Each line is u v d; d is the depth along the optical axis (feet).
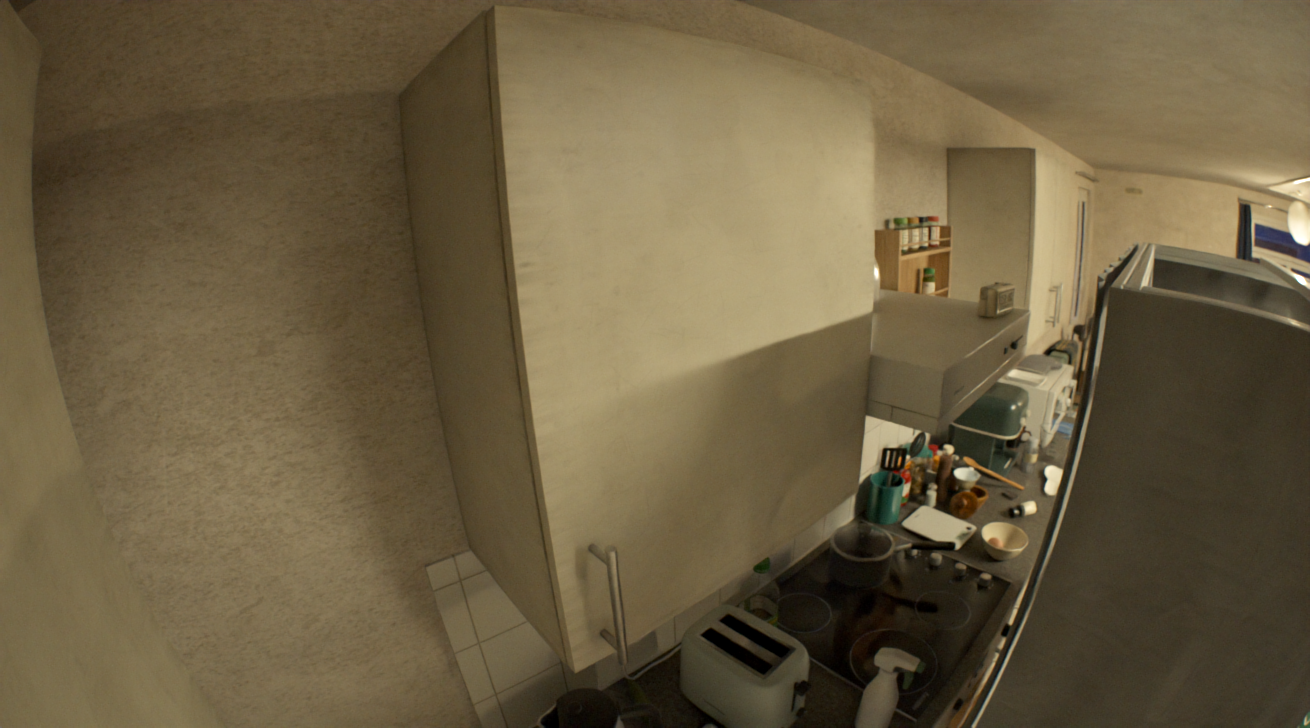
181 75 1.491
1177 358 1.016
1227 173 7.686
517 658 2.986
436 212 1.881
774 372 2.208
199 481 1.822
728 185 1.853
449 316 1.991
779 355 2.208
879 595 4.107
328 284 2.061
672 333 1.818
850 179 2.328
